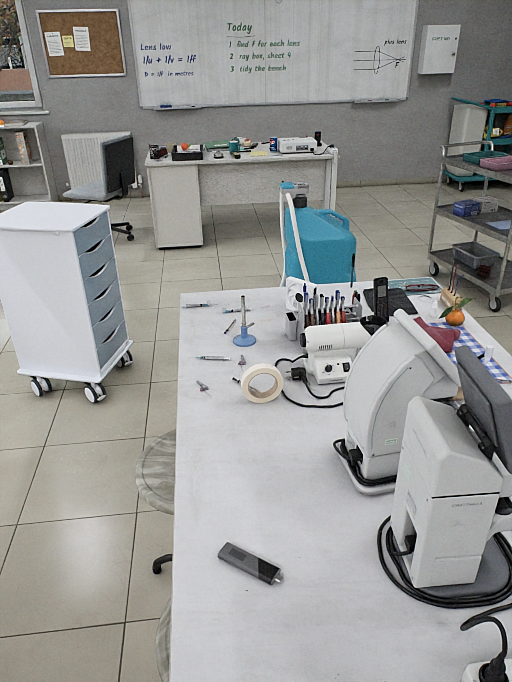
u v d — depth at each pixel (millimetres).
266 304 1984
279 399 1467
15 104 5722
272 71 5761
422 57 5787
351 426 1185
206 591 965
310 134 6143
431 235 3967
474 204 3702
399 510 996
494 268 3805
